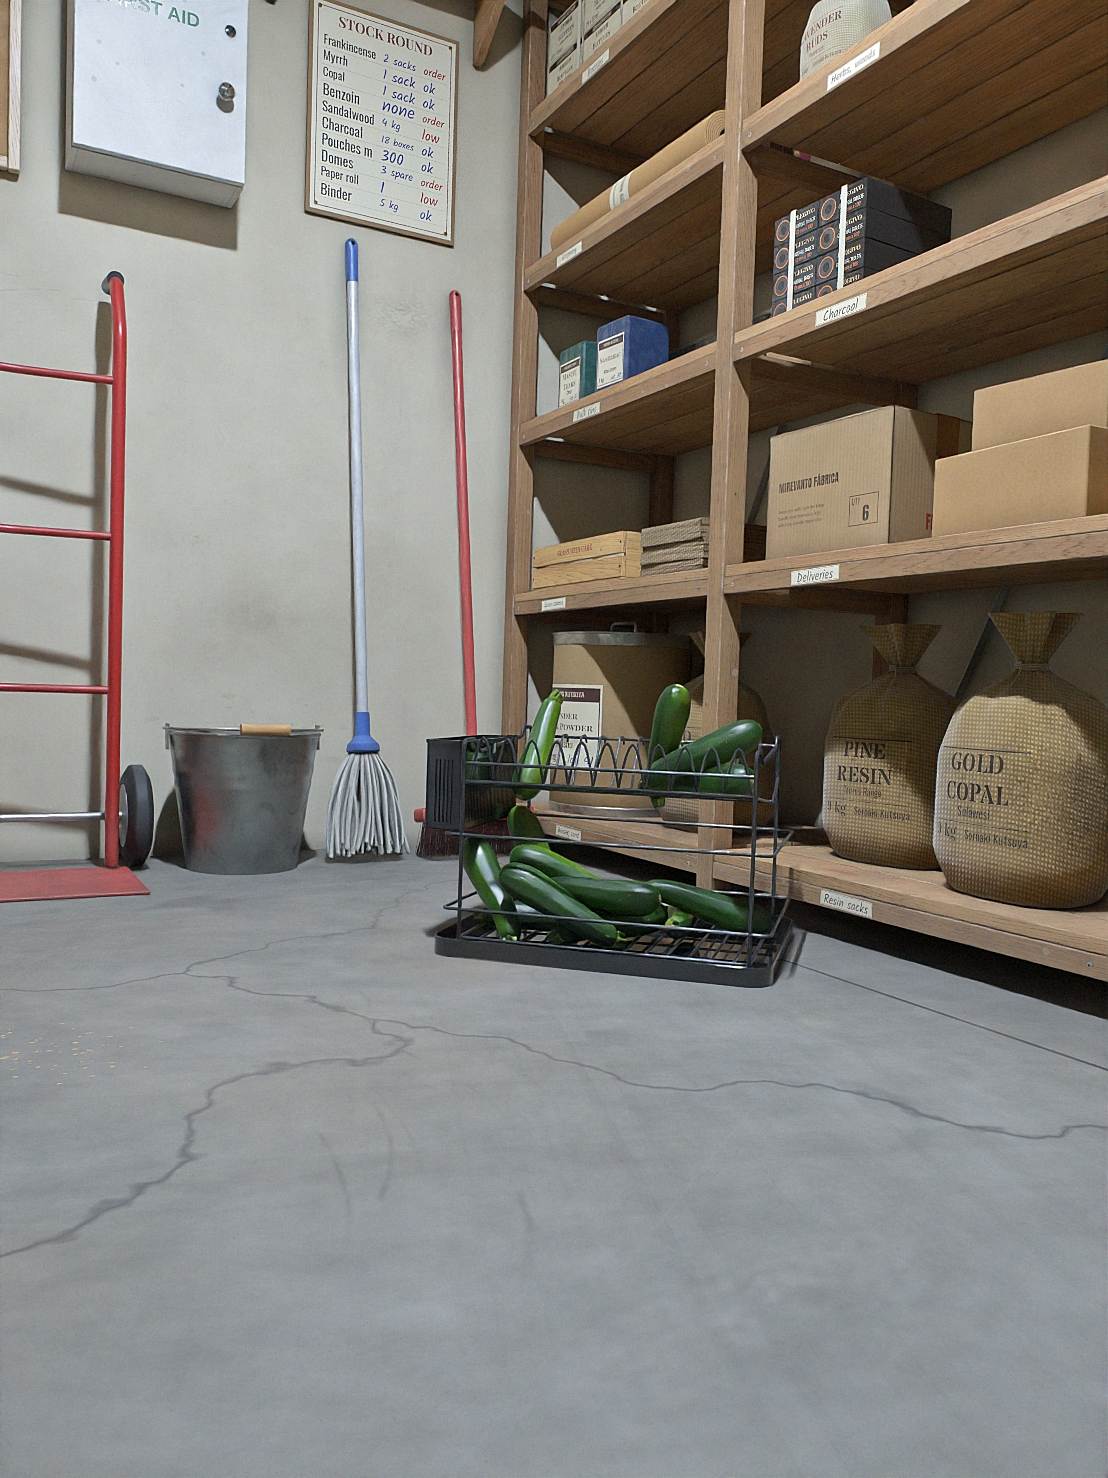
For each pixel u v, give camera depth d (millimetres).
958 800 1588
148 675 2338
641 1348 637
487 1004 1325
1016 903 1526
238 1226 765
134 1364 607
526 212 2650
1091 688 1845
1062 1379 620
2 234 2166
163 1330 640
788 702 2501
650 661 2462
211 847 2148
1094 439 1392
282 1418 566
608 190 2395
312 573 2493
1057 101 1807
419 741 2637
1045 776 1478
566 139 2703
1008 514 1499
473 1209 801
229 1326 646
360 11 2468
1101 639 1830
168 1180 831
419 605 2619
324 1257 727
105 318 2262
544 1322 660
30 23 2170
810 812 2436
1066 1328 672
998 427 1546
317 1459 537
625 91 2492
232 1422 562
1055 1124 1001
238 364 2392
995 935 1461
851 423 1776
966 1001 1407
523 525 2690
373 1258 728
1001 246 1460
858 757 1866
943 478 1605
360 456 2440
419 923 1768
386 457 2561
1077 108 1826
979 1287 716
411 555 2603
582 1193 832
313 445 2479
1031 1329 669
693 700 2218
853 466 1772
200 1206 792
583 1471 535
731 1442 559
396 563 2586
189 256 2333
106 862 2135
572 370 2563
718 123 2098
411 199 2547
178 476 2346
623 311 2805
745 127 1930
